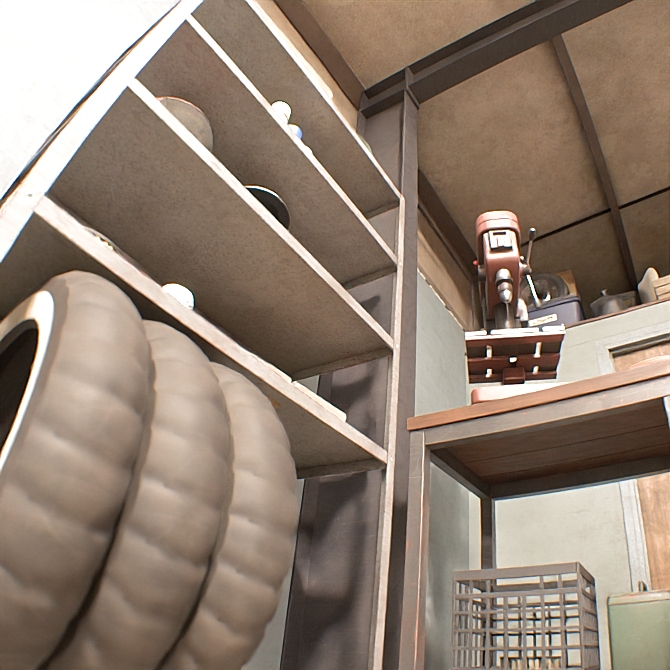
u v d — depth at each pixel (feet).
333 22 9.739
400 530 4.847
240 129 4.355
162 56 3.761
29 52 3.725
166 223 3.880
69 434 1.407
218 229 3.899
